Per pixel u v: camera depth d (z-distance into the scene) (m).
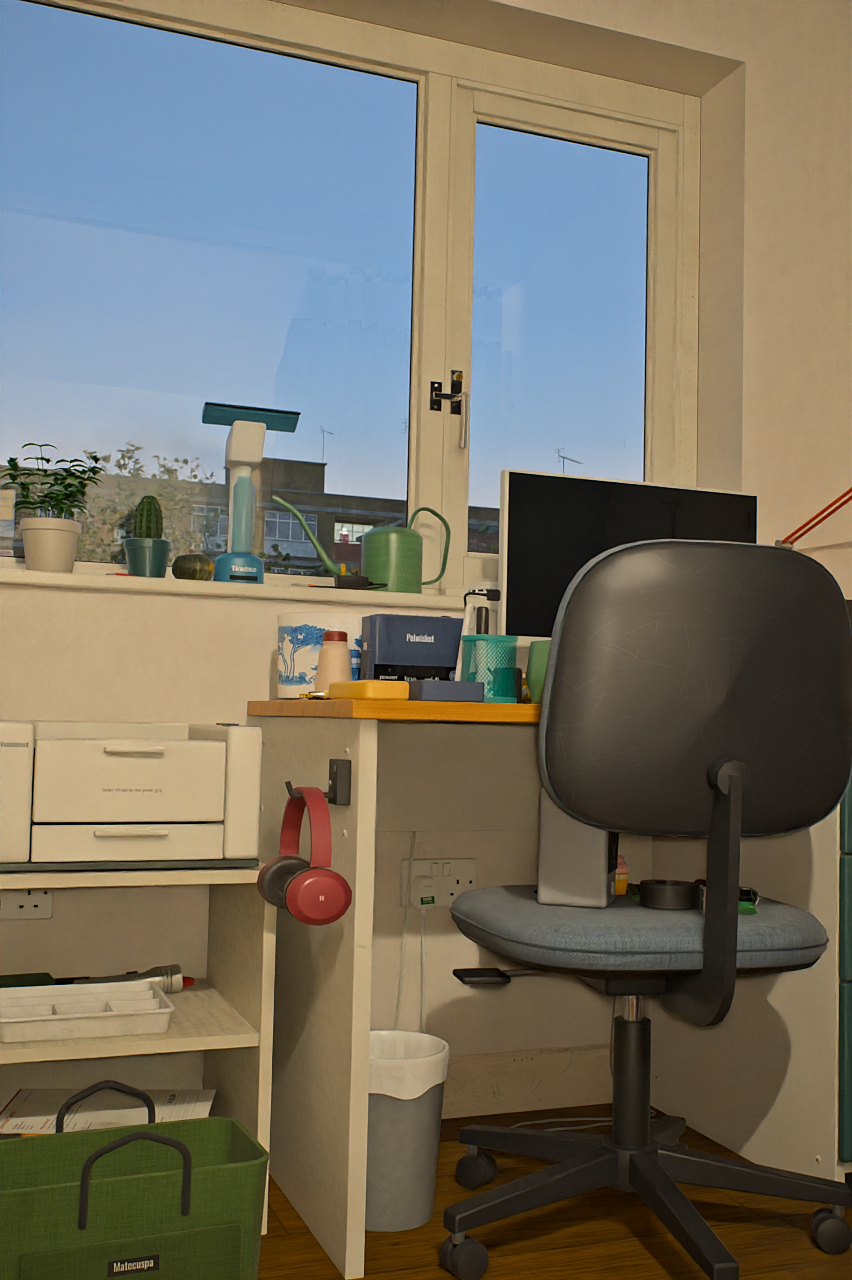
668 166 2.793
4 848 1.679
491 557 2.607
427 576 2.531
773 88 2.684
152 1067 2.109
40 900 2.077
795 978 2.024
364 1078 1.652
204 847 1.768
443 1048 1.872
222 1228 1.542
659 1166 1.728
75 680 2.122
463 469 2.585
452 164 2.594
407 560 2.387
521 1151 1.900
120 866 1.731
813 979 1.983
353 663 2.021
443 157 2.587
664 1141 1.918
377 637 1.937
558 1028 2.404
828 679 1.605
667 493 2.356
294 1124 1.882
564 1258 1.712
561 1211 1.876
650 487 2.344
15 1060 1.673
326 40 2.510
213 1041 1.765
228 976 1.981
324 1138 1.740
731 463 2.646
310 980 1.836
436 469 2.549
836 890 1.943
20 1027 1.703
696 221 2.796
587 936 1.581
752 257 2.644
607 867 1.711
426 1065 1.797
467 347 2.602
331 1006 1.736
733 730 1.560
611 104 2.733
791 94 2.700
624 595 1.544
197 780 1.771
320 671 1.965
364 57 2.537
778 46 2.694
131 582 2.143
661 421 2.756
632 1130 1.774
